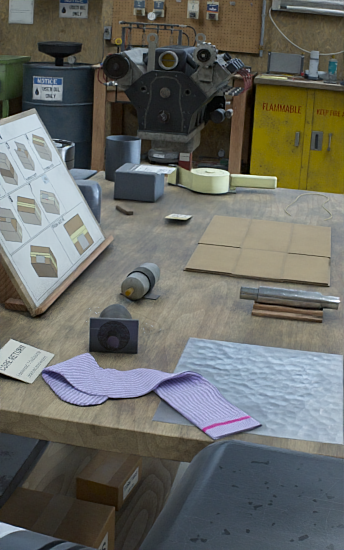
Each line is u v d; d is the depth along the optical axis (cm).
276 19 622.8
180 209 206.2
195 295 146.3
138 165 218.7
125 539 178.1
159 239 179.2
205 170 226.5
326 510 19.2
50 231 149.2
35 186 151.5
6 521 157.1
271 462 21.3
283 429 100.9
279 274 158.2
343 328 134.8
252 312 138.4
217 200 218.0
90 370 111.8
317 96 582.5
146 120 421.8
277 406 106.8
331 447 97.0
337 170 595.6
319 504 19.4
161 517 19.4
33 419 101.1
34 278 135.7
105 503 188.7
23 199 144.6
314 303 137.6
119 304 126.5
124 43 632.7
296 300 138.0
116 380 110.1
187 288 149.6
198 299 144.4
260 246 175.9
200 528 18.3
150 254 168.3
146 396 107.7
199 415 102.5
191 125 425.9
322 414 105.2
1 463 215.4
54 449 213.8
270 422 102.5
